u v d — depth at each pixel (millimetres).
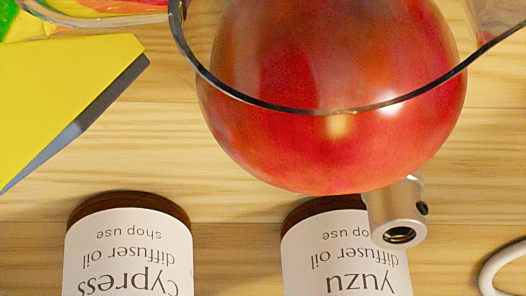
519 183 460
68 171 437
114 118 413
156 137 424
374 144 312
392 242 420
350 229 445
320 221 450
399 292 436
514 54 398
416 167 333
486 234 489
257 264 498
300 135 310
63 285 439
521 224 484
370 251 440
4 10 327
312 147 312
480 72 405
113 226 436
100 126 417
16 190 445
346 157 313
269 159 321
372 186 330
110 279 422
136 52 155
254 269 501
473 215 477
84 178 441
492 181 458
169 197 454
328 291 431
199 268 498
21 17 329
